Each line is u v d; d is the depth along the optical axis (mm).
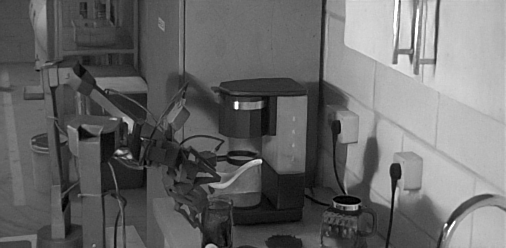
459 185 2269
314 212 2881
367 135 2809
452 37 1635
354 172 2916
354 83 2897
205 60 3012
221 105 2728
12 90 8750
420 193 2475
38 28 8556
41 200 5917
